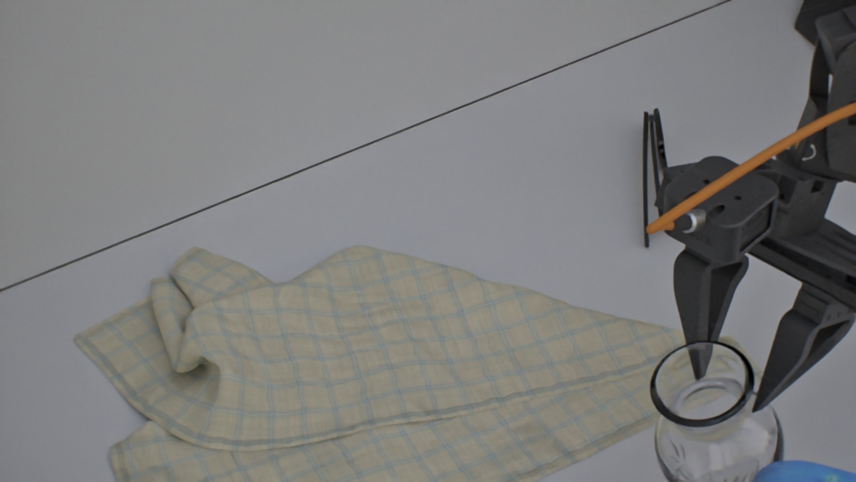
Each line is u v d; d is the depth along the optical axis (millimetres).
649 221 1377
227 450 1196
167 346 1256
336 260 1316
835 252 987
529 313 1289
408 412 1216
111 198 1331
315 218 1381
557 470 1184
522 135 1460
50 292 1318
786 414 1223
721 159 952
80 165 1298
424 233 1367
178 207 1374
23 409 1228
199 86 1320
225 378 1202
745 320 1294
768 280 1326
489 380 1245
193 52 1299
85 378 1251
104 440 1206
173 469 1184
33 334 1284
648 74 1523
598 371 1252
